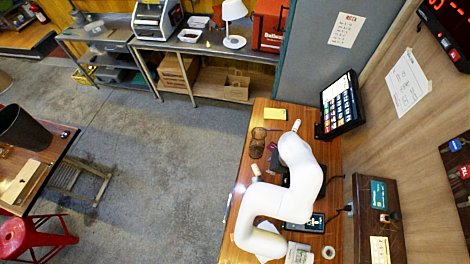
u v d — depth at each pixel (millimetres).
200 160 1891
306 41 801
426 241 374
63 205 1559
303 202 411
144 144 1956
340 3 629
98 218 1530
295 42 818
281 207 421
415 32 525
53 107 2180
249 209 441
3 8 2451
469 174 282
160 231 1519
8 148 1047
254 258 725
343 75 862
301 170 420
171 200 1668
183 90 2046
